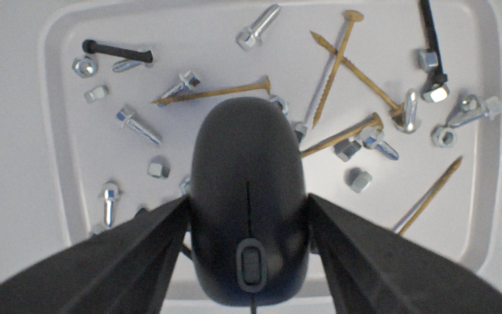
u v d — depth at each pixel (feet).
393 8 0.717
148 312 0.242
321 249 0.302
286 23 0.739
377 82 0.750
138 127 0.756
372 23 0.727
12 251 0.896
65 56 0.777
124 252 0.207
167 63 0.770
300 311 0.869
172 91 0.738
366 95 0.757
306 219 0.310
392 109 0.759
